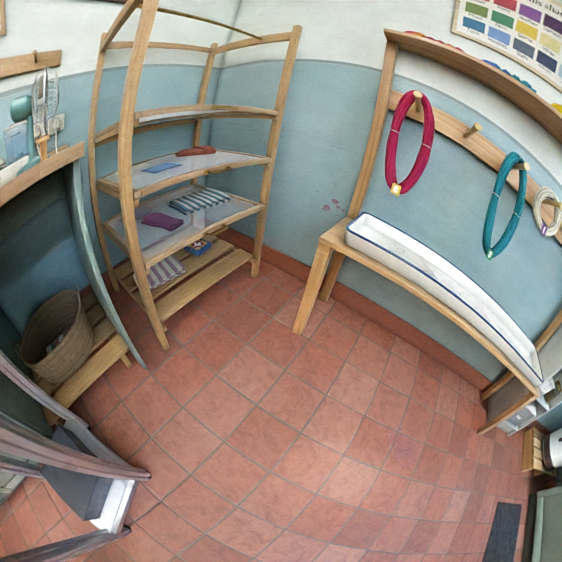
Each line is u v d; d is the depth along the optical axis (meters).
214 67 0.683
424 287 0.623
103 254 0.886
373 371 0.996
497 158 0.334
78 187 0.280
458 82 0.227
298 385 0.910
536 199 0.225
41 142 0.121
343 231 0.802
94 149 0.501
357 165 0.825
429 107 0.360
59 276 0.704
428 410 0.835
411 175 0.578
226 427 0.733
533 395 0.329
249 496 0.533
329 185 0.962
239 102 0.877
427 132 0.434
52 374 0.452
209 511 0.449
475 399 0.854
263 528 0.424
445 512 0.339
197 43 0.430
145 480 0.442
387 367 1.018
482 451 0.555
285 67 0.505
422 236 0.825
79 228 0.392
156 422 0.674
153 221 0.767
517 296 0.551
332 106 0.688
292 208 1.149
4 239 0.252
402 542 0.282
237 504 0.498
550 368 0.299
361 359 1.040
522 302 0.530
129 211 0.467
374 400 0.883
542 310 0.415
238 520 0.440
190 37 0.360
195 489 0.511
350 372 0.981
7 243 0.287
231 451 0.664
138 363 0.834
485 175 0.445
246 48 0.560
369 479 0.598
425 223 0.784
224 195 0.984
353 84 0.549
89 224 0.776
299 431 0.762
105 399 0.658
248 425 0.754
